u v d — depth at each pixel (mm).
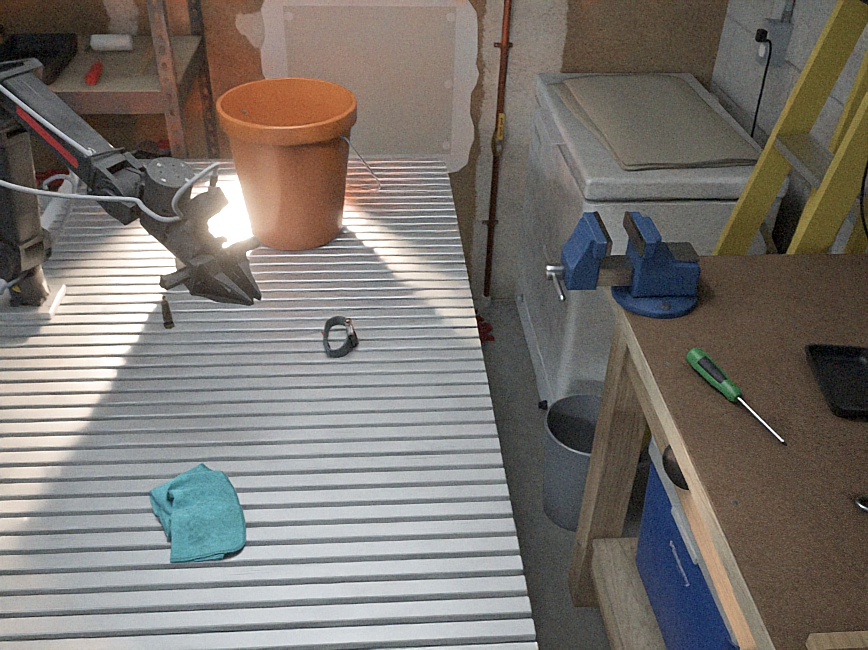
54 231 1717
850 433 1180
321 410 1291
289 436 1242
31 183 1337
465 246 2918
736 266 1542
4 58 2181
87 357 1392
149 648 954
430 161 2039
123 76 2139
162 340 1426
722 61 2546
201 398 1306
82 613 999
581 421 2209
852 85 1865
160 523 1102
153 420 1263
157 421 1261
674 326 1382
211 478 1146
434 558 1082
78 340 1420
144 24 2415
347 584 1031
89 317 1475
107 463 1197
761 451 1146
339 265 1637
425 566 1056
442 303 1538
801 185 2094
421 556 1076
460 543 1087
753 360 1312
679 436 1176
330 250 1682
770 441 1162
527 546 2139
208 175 1953
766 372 1288
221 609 1012
